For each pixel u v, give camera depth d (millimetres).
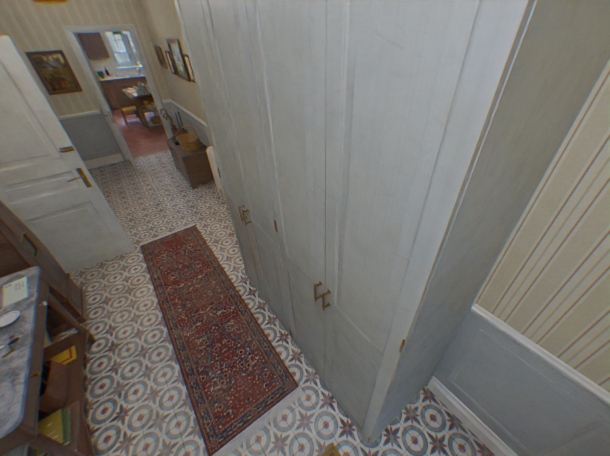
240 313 2445
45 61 4161
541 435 1311
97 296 2663
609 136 749
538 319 1106
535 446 1365
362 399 1391
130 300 2611
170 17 3433
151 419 1809
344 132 734
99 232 2892
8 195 2335
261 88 997
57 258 2786
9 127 2140
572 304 984
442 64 461
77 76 4459
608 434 1056
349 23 588
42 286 1804
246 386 1949
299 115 866
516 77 428
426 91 500
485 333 1341
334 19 606
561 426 1206
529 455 1411
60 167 2436
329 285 1178
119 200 4152
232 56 1091
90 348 2228
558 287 1000
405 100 542
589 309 947
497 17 377
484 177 563
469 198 570
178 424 1782
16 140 2197
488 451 1622
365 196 756
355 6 556
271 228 1537
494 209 734
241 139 1366
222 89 1312
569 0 409
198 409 1841
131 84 8702
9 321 1458
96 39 7923
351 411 1620
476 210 641
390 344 952
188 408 1855
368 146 673
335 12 597
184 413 1832
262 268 2062
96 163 5162
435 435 1692
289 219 1260
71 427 1639
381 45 539
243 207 1822
